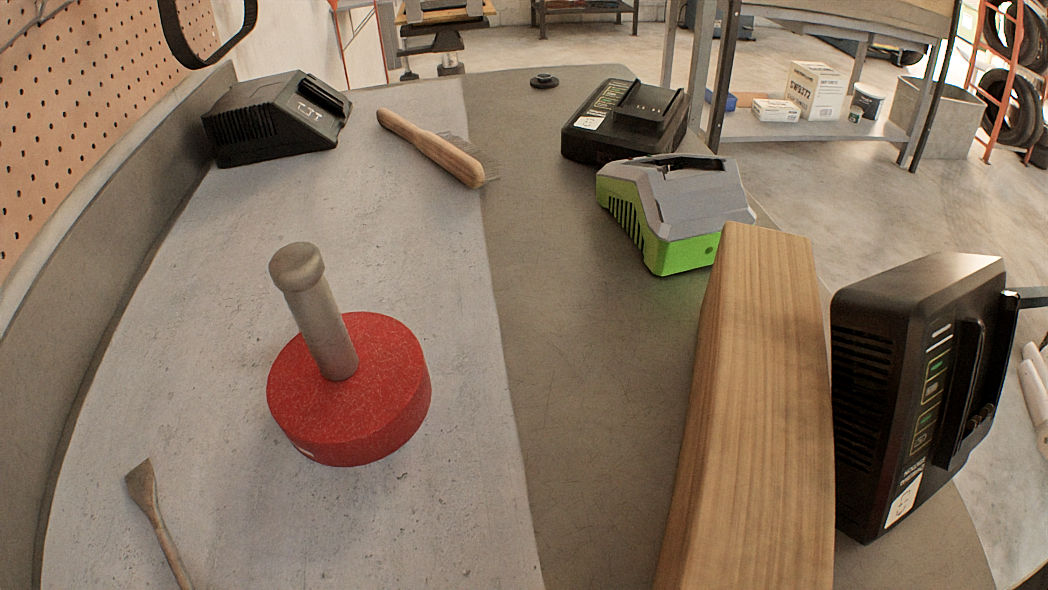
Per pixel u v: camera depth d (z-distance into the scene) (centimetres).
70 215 36.5
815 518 17.3
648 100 57.4
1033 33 169.7
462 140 56.4
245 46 82.2
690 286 40.7
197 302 41.3
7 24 20.0
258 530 26.0
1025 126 225.1
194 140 59.9
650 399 32.7
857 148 254.3
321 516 26.9
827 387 22.1
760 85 325.6
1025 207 214.0
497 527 26.6
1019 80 218.6
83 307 35.7
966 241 187.4
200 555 24.3
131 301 41.8
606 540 25.8
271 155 61.0
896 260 178.2
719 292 28.1
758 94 257.6
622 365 35.0
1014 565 77.0
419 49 130.5
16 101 24.8
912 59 394.8
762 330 25.1
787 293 27.1
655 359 35.3
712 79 330.6
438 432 31.4
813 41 446.0
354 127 67.3
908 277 20.9
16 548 19.0
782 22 197.5
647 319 38.2
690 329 37.2
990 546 86.0
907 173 234.4
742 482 18.9
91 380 34.4
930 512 23.8
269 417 32.2
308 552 25.2
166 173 52.6
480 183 51.1
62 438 29.6
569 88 74.7
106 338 38.2
